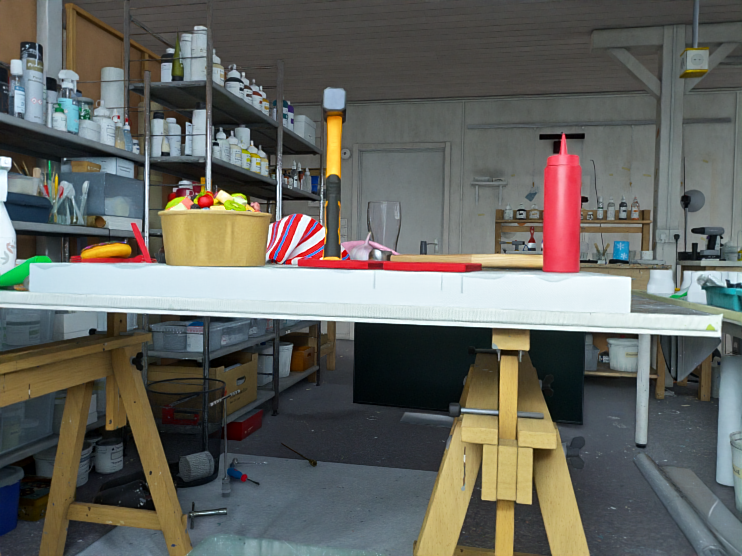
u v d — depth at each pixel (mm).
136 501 2006
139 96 3204
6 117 1771
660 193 4279
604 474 2481
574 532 821
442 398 3324
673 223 4266
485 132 6163
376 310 743
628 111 5882
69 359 1352
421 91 6024
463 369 3285
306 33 4533
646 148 5857
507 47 4744
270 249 1153
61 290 868
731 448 2164
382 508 2091
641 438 2839
